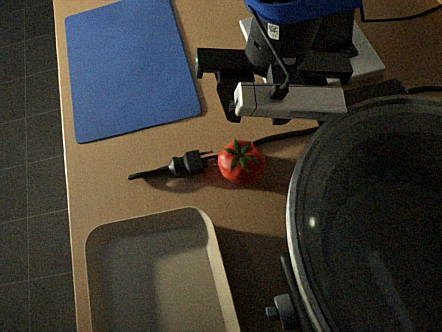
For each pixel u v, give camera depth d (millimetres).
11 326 1502
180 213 638
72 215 702
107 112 784
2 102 2050
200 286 591
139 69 813
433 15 702
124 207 684
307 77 502
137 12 891
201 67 509
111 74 826
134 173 709
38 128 1910
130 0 914
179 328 572
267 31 455
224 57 513
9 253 1644
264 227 609
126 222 652
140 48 839
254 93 447
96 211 694
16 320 1507
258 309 560
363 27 727
